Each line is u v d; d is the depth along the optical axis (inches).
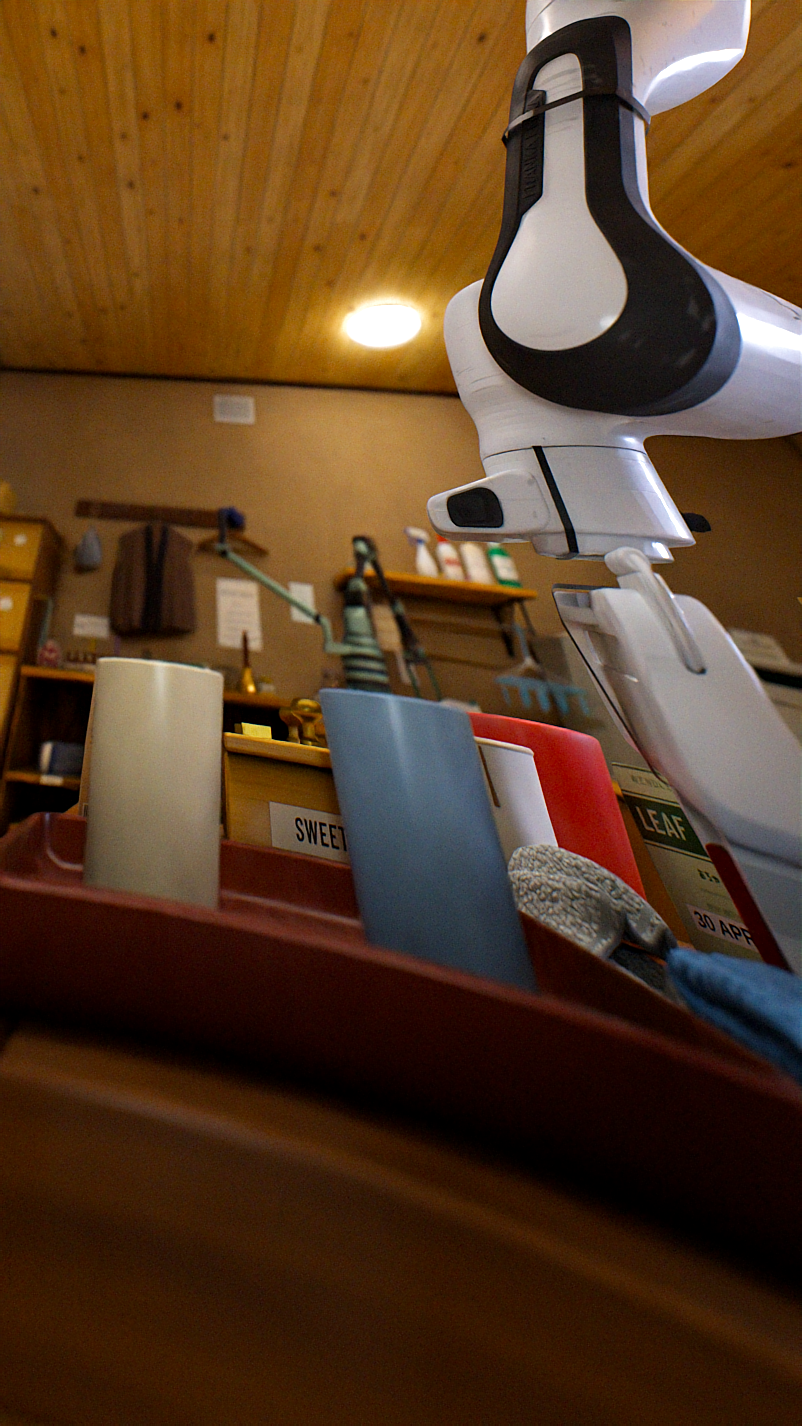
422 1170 5.48
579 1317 5.06
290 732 18.49
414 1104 6.07
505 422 14.15
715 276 10.41
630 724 12.29
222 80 70.95
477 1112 6.04
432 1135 5.95
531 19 16.88
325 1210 5.25
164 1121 5.49
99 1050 6.08
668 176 76.29
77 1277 5.17
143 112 75.79
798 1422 4.95
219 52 67.91
